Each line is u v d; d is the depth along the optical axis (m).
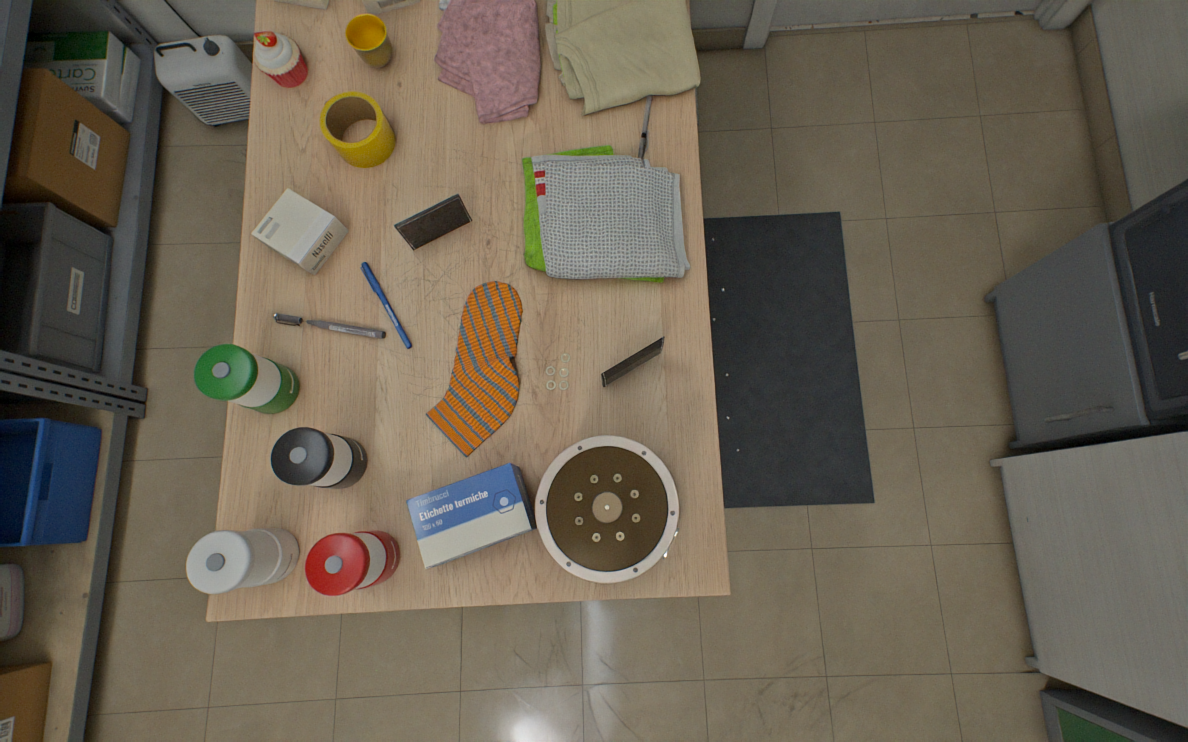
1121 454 1.274
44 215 1.627
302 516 0.832
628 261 0.853
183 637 1.658
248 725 1.615
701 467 0.842
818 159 1.925
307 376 0.870
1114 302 1.350
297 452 0.732
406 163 0.935
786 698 1.618
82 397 1.579
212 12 1.820
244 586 0.745
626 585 0.811
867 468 1.731
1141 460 1.228
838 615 1.658
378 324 0.885
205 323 1.830
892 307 1.829
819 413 1.763
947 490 1.722
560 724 1.609
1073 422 1.478
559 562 0.665
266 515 0.832
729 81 1.981
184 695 1.630
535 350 0.876
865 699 1.617
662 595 0.809
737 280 1.844
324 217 0.872
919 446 1.747
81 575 1.594
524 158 0.925
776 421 1.759
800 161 1.925
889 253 1.862
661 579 0.813
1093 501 1.352
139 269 1.783
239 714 1.620
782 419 1.760
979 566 1.682
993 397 1.773
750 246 1.866
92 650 1.589
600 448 0.686
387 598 0.810
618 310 0.887
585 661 1.638
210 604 0.811
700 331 0.880
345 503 0.835
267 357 0.876
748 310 1.825
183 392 1.789
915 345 1.805
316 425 0.856
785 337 1.808
